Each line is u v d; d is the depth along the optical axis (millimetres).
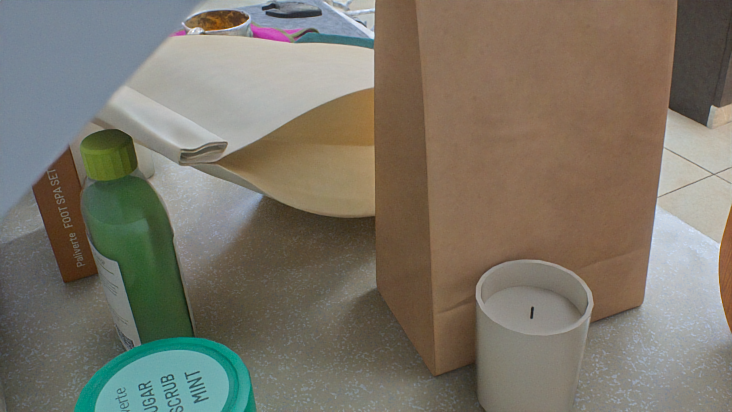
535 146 456
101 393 394
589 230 509
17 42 71
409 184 514
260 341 546
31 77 73
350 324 560
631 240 533
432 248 461
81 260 604
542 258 502
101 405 387
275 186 478
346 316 568
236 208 698
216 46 545
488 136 439
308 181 510
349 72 537
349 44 945
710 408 486
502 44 420
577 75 448
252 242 651
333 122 514
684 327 551
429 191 441
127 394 393
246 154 481
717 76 2640
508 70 426
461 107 424
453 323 494
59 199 570
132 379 402
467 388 505
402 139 498
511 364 444
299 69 518
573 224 498
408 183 514
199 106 470
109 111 439
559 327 458
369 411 489
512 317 466
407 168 508
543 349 431
